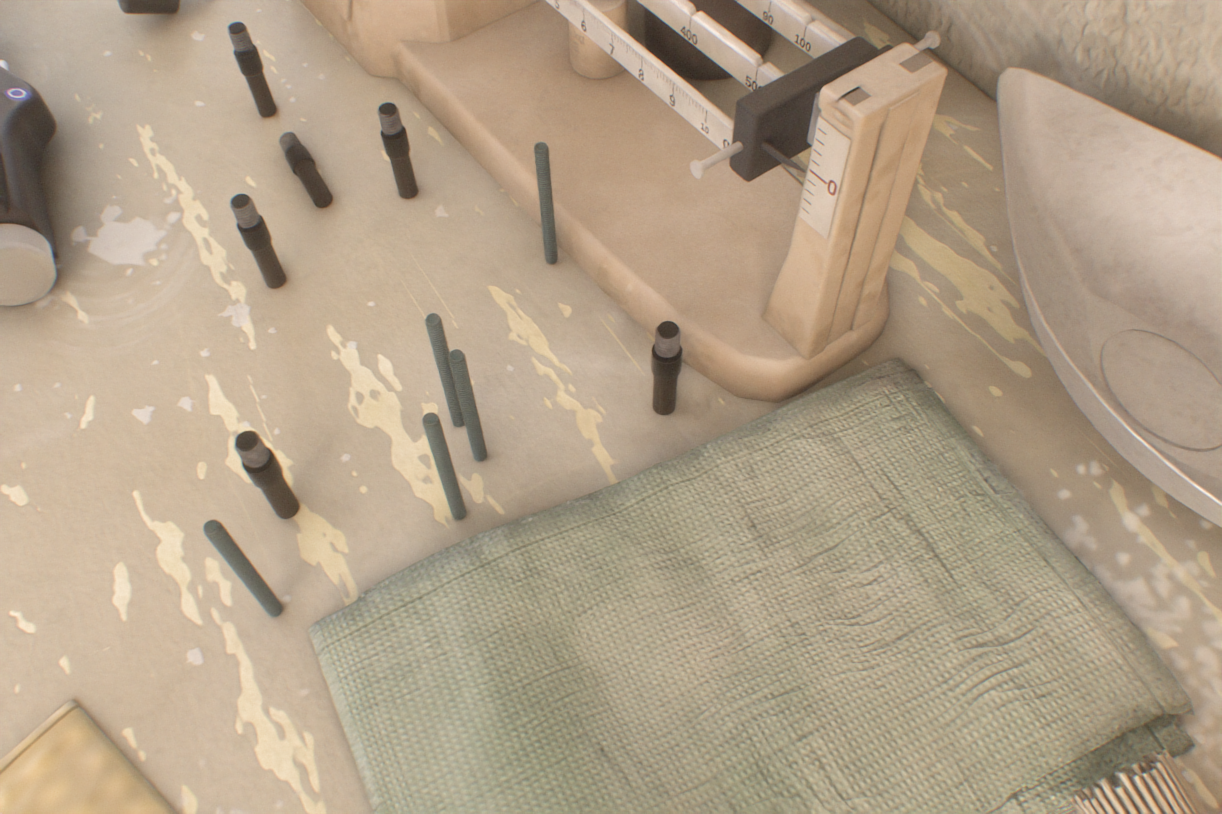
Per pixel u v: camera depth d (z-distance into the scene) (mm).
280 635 378
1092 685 348
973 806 328
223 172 523
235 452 425
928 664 352
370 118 542
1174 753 341
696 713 345
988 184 498
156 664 374
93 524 408
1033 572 371
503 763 333
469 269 479
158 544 402
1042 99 447
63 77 572
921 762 334
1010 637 359
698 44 395
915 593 366
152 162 529
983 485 393
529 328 457
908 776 332
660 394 415
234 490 415
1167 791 304
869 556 376
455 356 360
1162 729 345
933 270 468
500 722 340
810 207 356
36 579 395
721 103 539
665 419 427
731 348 419
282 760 352
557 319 459
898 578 370
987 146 513
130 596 390
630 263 448
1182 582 377
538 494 409
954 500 389
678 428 424
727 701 347
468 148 521
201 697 366
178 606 387
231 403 440
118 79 569
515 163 488
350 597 386
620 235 458
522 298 467
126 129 544
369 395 439
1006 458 410
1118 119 431
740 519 385
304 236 495
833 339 419
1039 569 372
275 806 344
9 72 522
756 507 389
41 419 438
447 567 379
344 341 457
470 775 333
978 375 434
